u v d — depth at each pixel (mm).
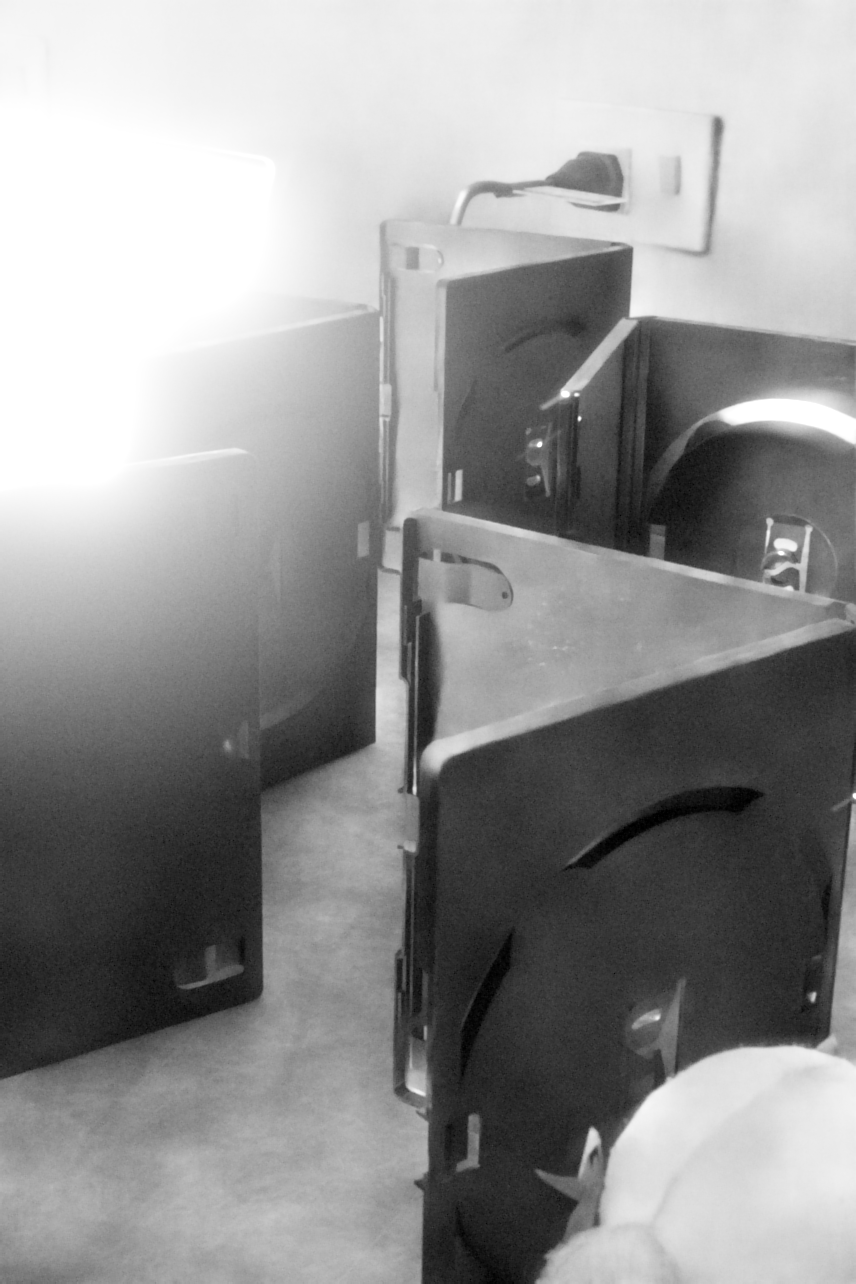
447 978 429
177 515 616
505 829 428
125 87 1484
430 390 1071
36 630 599
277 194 1389
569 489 715
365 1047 662
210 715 643
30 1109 625
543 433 971
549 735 428
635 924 464
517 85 1210
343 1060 654
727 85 1101
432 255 1044
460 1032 437
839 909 515
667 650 536
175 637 627
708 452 836
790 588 935
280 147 1376
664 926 472
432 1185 445
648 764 451
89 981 647
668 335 829
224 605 633
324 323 805
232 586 633
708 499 842
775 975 506
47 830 622
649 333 833
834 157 1063
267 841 801
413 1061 625
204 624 631
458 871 422
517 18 1198
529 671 565
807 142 1073
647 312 1178
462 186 1261
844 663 487
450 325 901
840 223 1069
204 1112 626
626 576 538
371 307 834
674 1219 360
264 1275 553
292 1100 633
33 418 1223
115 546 605
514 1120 457
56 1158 602
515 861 432
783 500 826
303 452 814
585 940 455
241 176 1128
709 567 851
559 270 948
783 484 824
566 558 547
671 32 1120
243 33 1377
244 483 624
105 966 649
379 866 783
